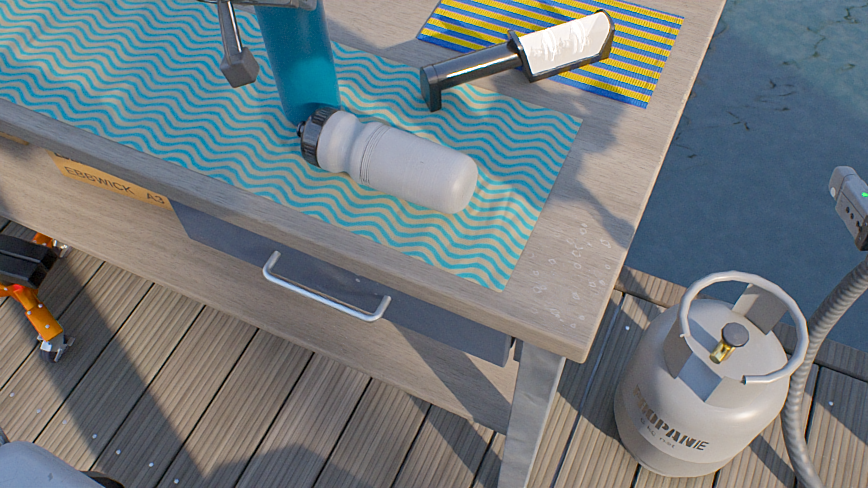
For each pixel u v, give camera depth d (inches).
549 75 37.84
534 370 36.39
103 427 63.82
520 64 36.61
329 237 33.33
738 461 60.92
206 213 38.02
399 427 63.10
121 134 36.76
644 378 51.15
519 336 31.83
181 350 67.39
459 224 33.47
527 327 30.88
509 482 53.76
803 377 56.32
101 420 64.15
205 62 39.26
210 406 64.54
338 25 40.54
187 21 40.95
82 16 41.36
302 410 64.13
